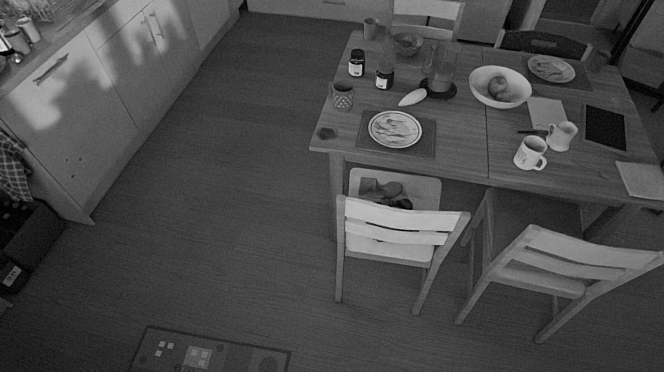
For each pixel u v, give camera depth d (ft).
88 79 5.972
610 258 3.374
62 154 5.735
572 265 3.714
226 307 5.742
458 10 6.244
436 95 4.975
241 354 5.287
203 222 6.716
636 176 4.097
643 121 8.338
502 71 5.012
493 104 4.601
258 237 6.517
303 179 7.319
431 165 4.264
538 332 5.446
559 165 4.253
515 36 5.815
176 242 6.462
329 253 6.314
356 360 5.251
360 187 5.289
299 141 7.968
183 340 5.407
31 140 5.155
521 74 5.352
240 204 6.958
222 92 9.039
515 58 5.609
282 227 6.641
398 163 4.349
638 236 6.438
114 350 5.328
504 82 4.806
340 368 5.186
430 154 4.343
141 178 7.371
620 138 4.467
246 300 5.812
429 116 4.783
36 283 5.974
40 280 6.008
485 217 5.148
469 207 6.873
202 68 9.681
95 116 6.271
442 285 5.938
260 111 8.584
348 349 5.346
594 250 3.325
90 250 6.364
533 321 5.550
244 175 7.395
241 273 6.096
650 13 8.851
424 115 4.795
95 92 6.172
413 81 5.243
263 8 11.389
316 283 5.982
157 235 6.551
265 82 9.265
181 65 8.504
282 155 7.720
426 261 4.611
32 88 5.021
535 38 5.744
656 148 7.797
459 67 5.454
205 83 9.275
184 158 7.695
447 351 5.308
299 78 9.353
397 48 5.472
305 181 7.287
